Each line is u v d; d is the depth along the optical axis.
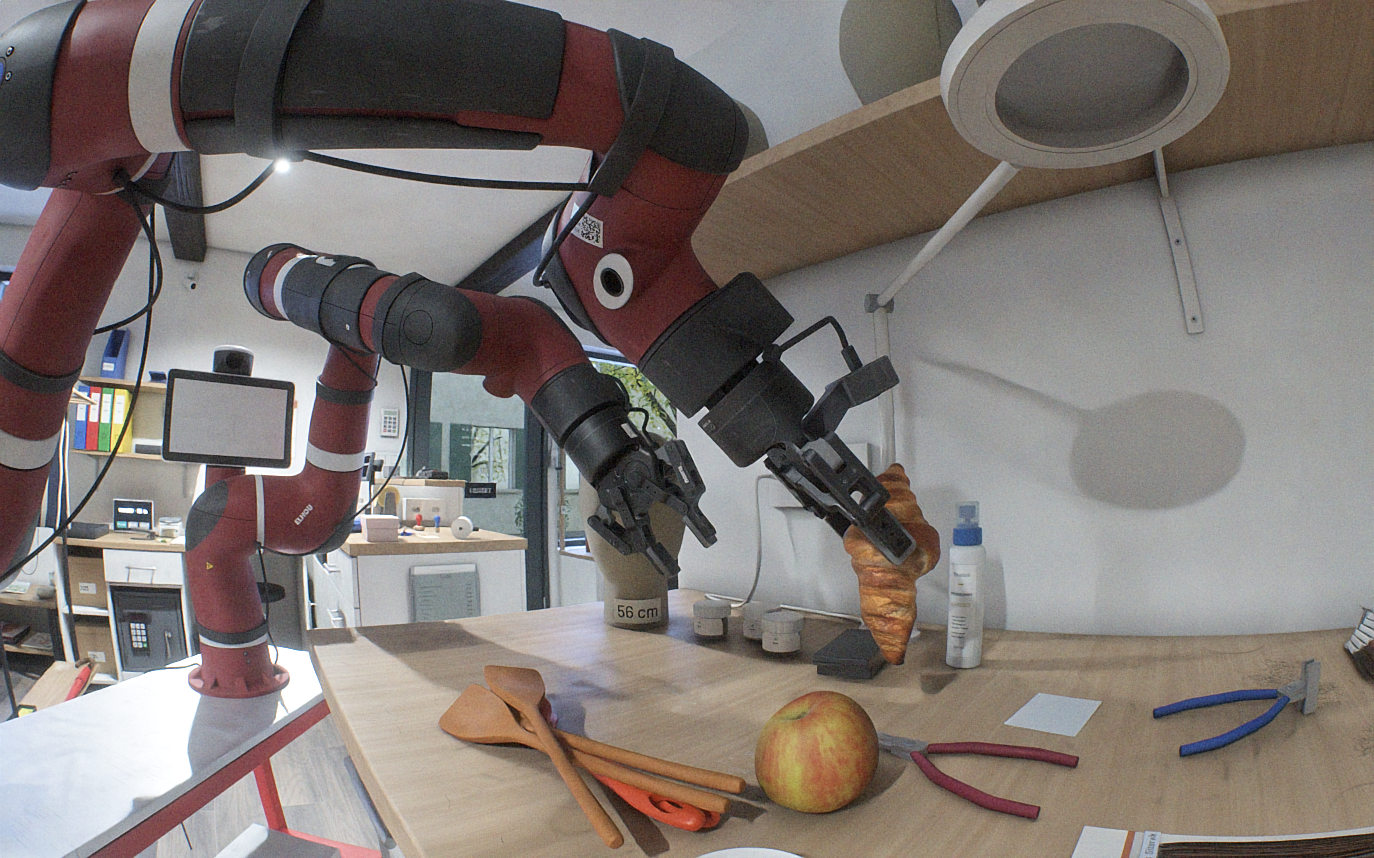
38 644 1.272
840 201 0.650
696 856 0.231
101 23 0.108
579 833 0.249
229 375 0.777
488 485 3.660
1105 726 0.306
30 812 0.168
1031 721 0.344
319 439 0.786
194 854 0.789
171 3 0.128
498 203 2.483
